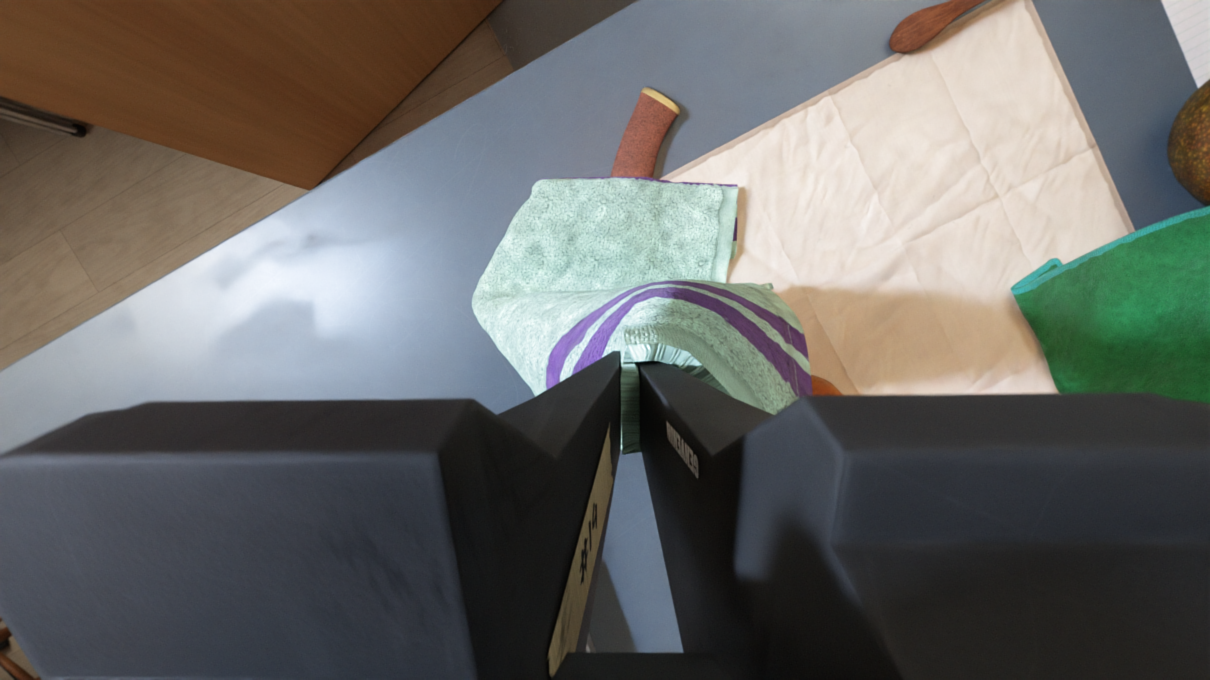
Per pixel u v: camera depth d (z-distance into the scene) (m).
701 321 0.111
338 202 0.346
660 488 0.076
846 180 0.333
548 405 0.066
